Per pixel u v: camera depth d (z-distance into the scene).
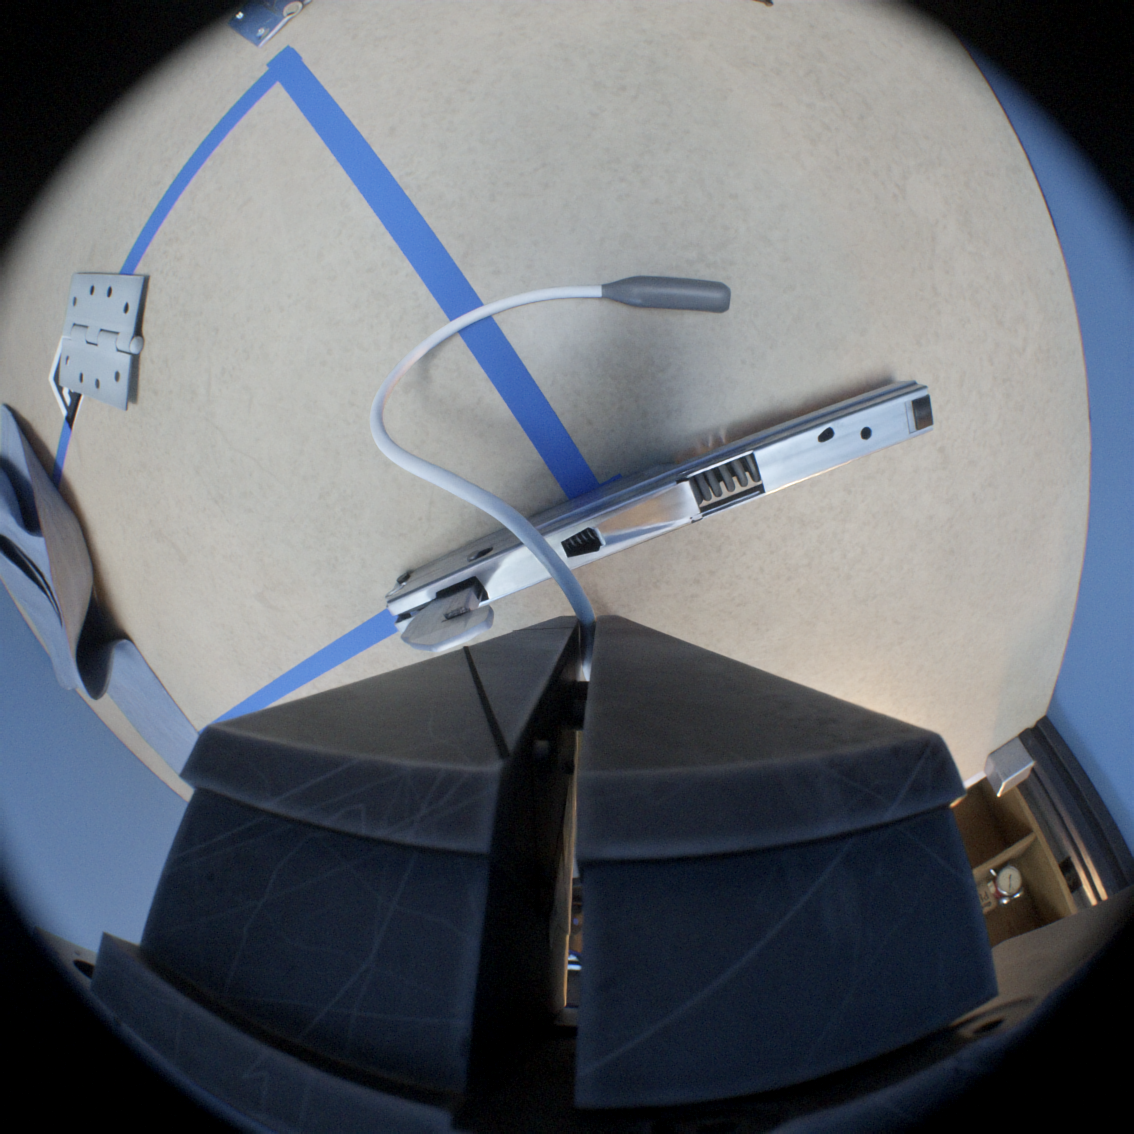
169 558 0.203
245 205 0.108
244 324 0.137
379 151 0.104
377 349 0.146
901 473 0.157
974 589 0.184
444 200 0.117
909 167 0.090
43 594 0.222
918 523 0.168
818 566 0.183
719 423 0.155
